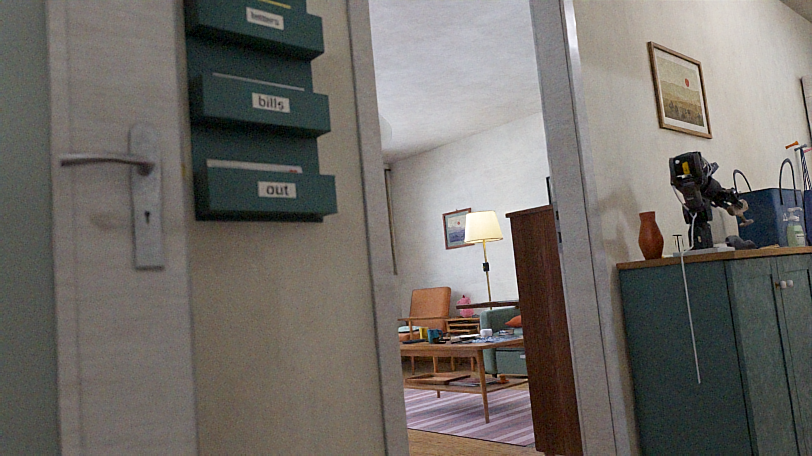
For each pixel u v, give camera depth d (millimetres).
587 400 2122
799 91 4021
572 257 2169
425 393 5005
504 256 6452
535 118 6158
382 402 1431
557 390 2485
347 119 1496
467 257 6848
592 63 2311
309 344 1337
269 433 1246
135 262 923
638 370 2130
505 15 3858
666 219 2524
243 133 1299
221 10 1238
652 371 2093
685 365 2008
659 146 2578
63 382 852
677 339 2028
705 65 3034
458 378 4254
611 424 2054
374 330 1455
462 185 6908
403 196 7665
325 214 1366
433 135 6647
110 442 876
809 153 3969
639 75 2551
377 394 1437
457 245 6930
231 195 1195
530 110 6034
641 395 2122
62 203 882
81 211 898
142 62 976
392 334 1472
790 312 2210
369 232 1472
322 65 1470
